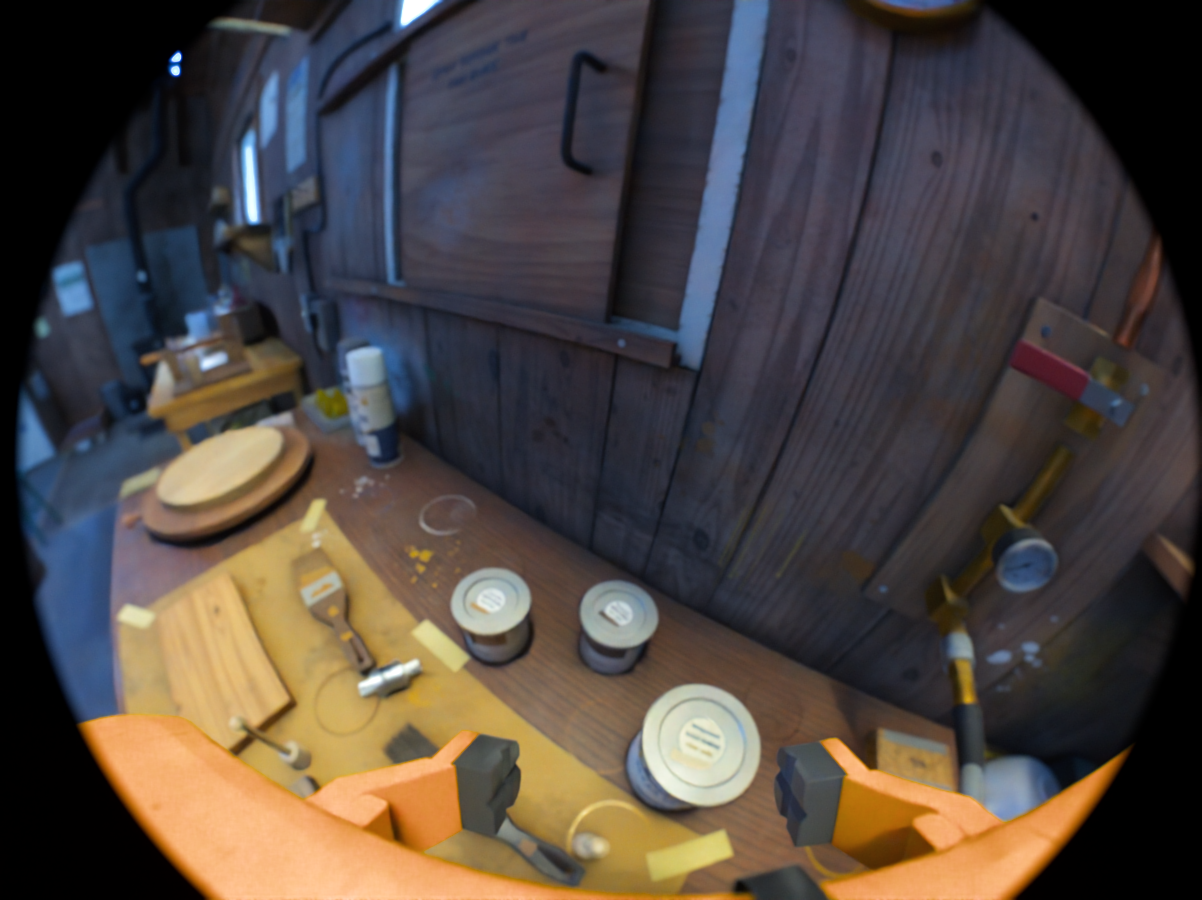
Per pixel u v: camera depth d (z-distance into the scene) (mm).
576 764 259
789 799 54
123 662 177
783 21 140
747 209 229
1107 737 143
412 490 545
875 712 305
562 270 324
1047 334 135
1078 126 69
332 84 406
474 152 312
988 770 208
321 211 573
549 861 179
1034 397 154
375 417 529
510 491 565
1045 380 124
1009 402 167
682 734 217
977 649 242
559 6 189
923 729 278
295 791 167
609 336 314
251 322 1120
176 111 1173
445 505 528
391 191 436
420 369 576
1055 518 164
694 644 384
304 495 484
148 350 1656
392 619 350
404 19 275
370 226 502
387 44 276
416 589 392
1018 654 214
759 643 407
